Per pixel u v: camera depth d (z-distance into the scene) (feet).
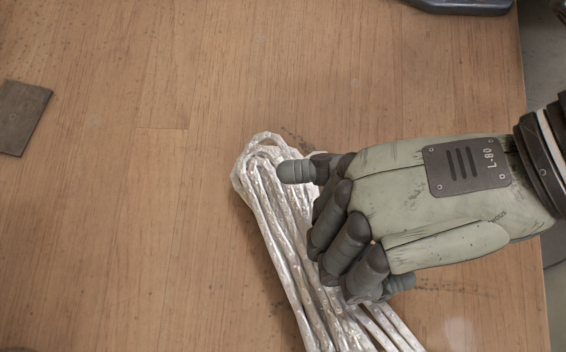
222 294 1.482
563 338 3.966
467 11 1.784
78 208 1.568
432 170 1.058
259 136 1.509
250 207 1.486
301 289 1.360
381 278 1.054
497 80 1.719
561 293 4.082
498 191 1.018
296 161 1.271
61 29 1.786
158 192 1.585
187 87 1.709
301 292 1.357
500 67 1.736
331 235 1.165
